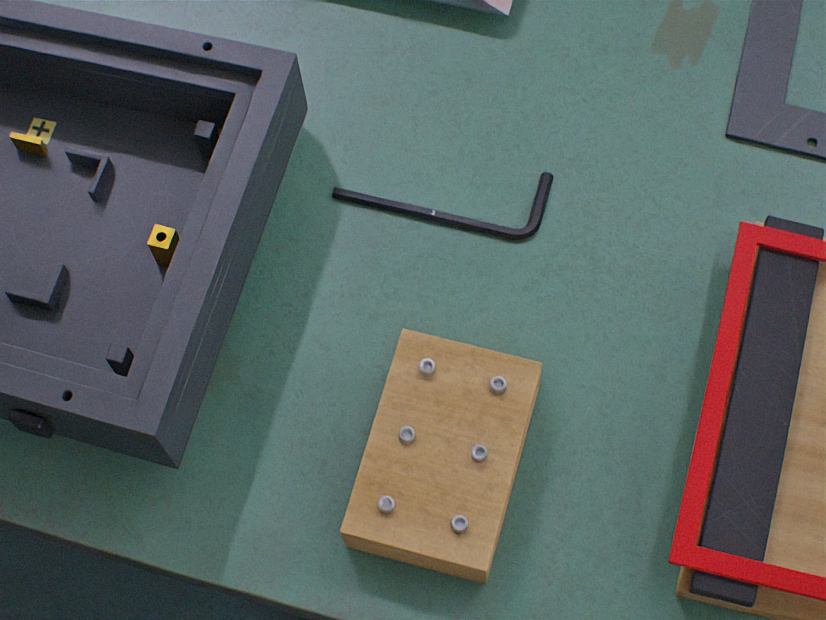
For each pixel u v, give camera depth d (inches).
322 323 23.21
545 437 22.23
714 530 20.77
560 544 21.51
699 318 22.96
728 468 21.16
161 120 24.43
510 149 24.42
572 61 25.12
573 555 21.43
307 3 25.90
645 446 22.10
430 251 23.67
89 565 52.91
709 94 24.72
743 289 22.24
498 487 20.96
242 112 22.76
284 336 23.14
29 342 22.78
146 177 23.97
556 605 21.12
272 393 22.74
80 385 20.61
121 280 23.17
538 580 21.29
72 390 20.58
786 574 20.32
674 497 21.73
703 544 20.69
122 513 22.00
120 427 20.38
